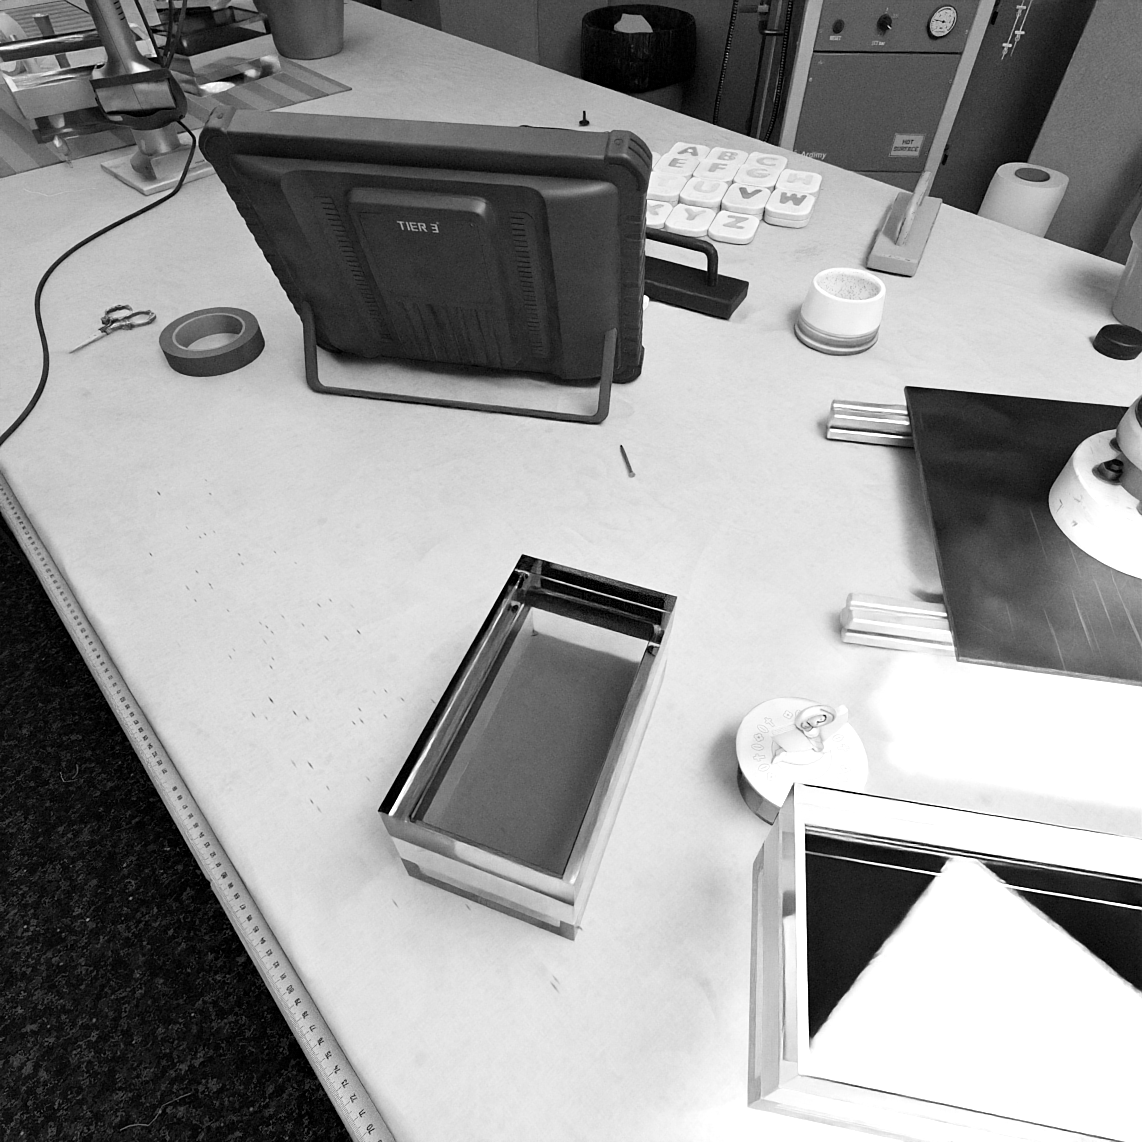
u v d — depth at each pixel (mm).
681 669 590
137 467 753
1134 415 577
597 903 473
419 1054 420
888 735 550
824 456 759
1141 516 580
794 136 2133
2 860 1320
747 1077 411
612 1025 428
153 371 865
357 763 537
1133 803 514
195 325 897
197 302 967
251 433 788
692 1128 397
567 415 791
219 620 623
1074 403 751
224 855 550
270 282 1001
